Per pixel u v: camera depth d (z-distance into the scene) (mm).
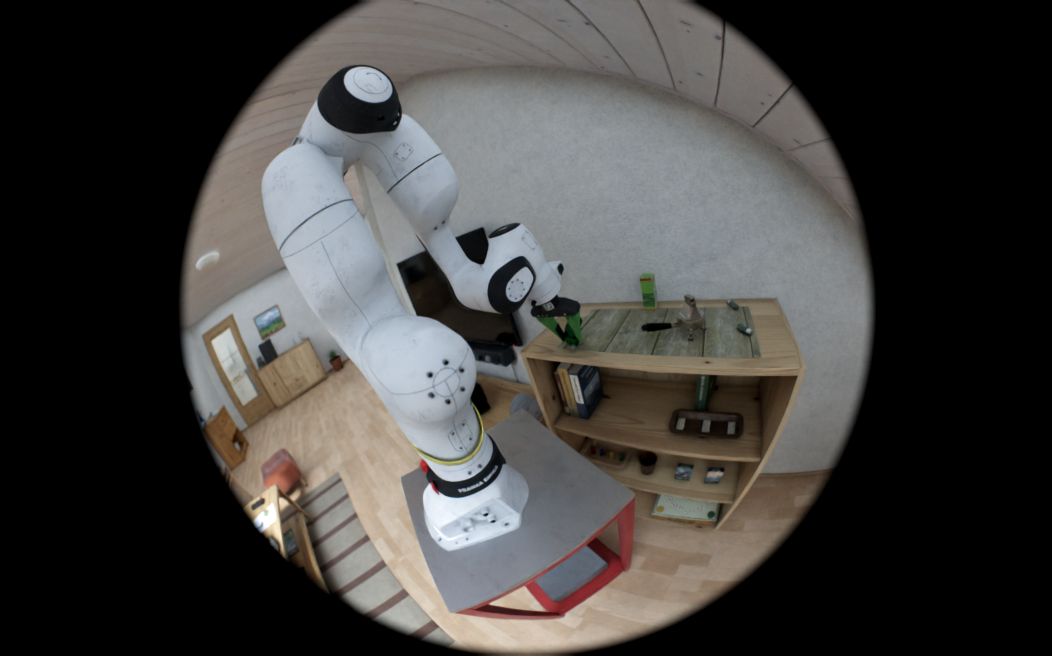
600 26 233
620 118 570
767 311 468
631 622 329
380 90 174
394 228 1594
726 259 570
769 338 388
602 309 839
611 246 786
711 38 127
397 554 819
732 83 216
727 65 170
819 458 414
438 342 214
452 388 212
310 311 3895
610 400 858
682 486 644
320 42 195
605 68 468
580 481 386
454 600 186
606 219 755
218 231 868
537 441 515
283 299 3414
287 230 161
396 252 1716
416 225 372
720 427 544
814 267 376
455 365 217
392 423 2127
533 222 924
